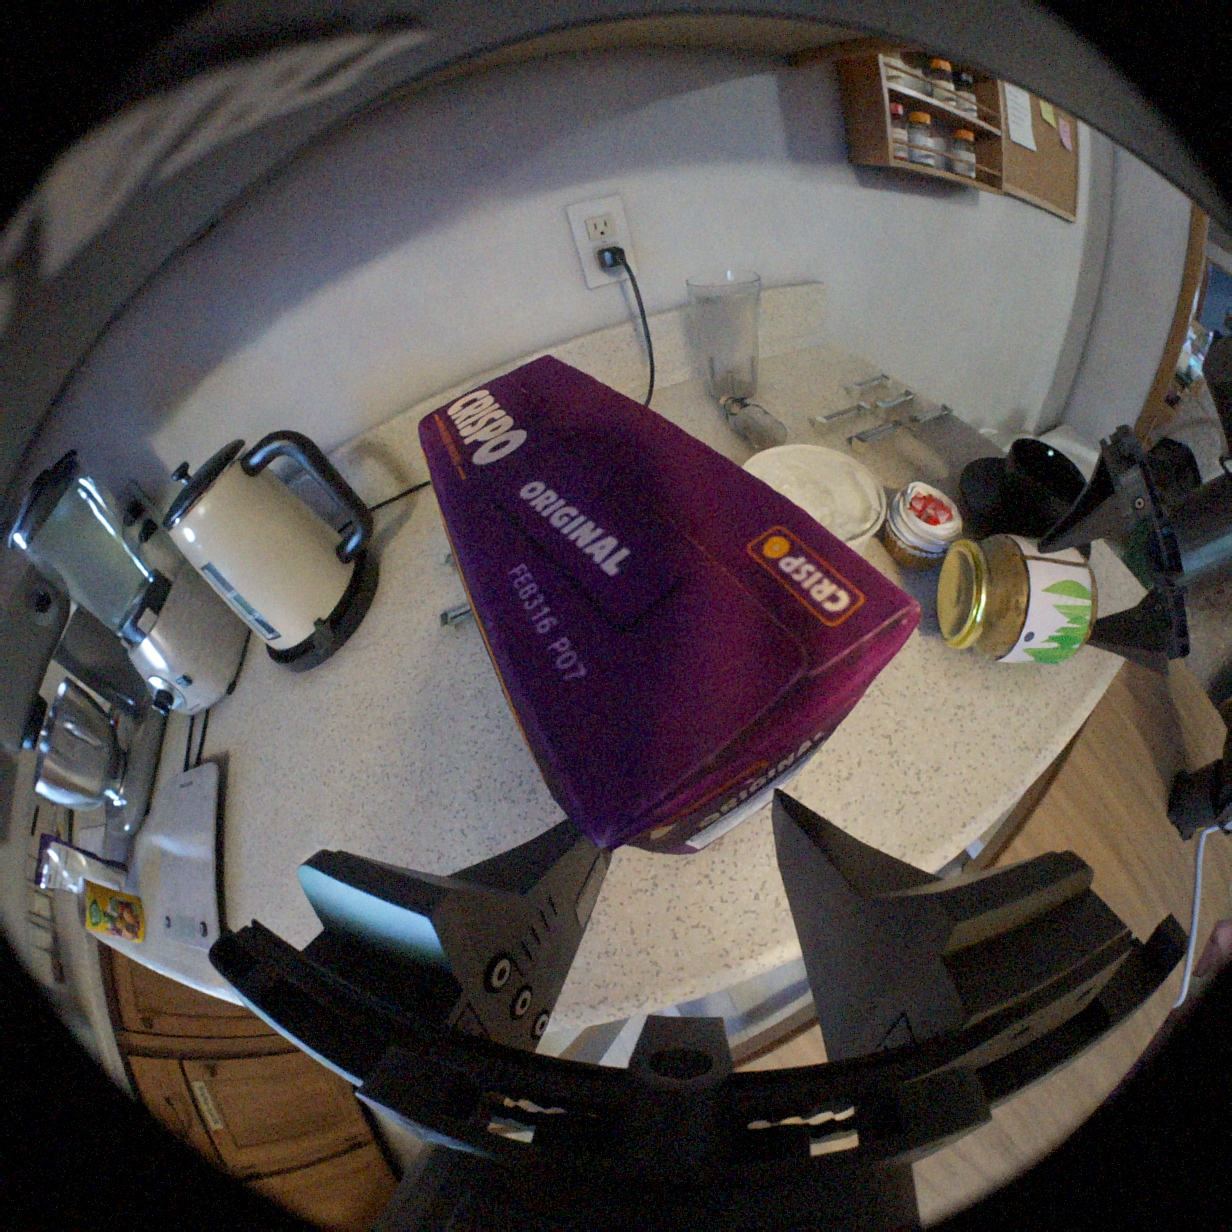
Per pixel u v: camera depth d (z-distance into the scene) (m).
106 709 0.448
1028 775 0.169
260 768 0.296
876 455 0.378
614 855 0.217
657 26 0.158
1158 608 0.114
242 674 0.386
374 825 0.249
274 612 0.314
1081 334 0.748
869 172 0.366
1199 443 0.353
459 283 0.386
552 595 0.072
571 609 0.069
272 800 0.272
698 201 0.385
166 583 0.318
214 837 0.233
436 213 0.314
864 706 0.237
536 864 0.068
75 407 0.188
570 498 0.087
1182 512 0.077
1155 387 0.539
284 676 0.366
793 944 0.160
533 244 0.380
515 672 0.065
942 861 0.162
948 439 0.372
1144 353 0.530
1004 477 0.262
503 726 0.286
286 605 0.320
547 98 0.244
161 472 0.342
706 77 0.247
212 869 0.208
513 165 0.300
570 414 0.112
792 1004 0.606
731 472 0.081
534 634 0.068
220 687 0.354
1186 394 0.386
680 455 0.088
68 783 0.151
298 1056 0.363
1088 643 0.162
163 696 0.296
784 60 0.222
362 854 0.235
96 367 0.186
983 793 0.176
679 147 0.324
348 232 0.287
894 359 0.663
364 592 0.392
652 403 0.522
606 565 0.073
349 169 0.232
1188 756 0.112
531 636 0.068
